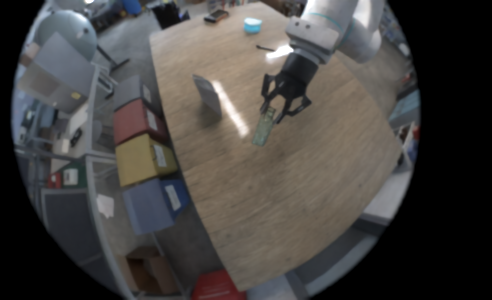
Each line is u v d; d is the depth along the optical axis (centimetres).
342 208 35.7
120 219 110.5
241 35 85.2
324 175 43.6
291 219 39.0
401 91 111.1
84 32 105.2
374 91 134.9
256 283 28.5
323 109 55.6
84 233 38.4
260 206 43.3
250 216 42.1
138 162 84.1
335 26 14.8
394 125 94.5
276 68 69.1
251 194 45.7
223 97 65.1
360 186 37.3
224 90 66.7
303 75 21.6
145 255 77.8
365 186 36.4
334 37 14.0
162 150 113.7
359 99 54.4
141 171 81.2
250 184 47.4
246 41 81.6
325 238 32.0
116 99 113.5
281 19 92.0
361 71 153.4
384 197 58.6
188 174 51.8
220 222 42.5
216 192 47.7
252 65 71.8
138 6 322.1
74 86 76.6
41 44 65.3
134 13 320.1
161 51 88.7
